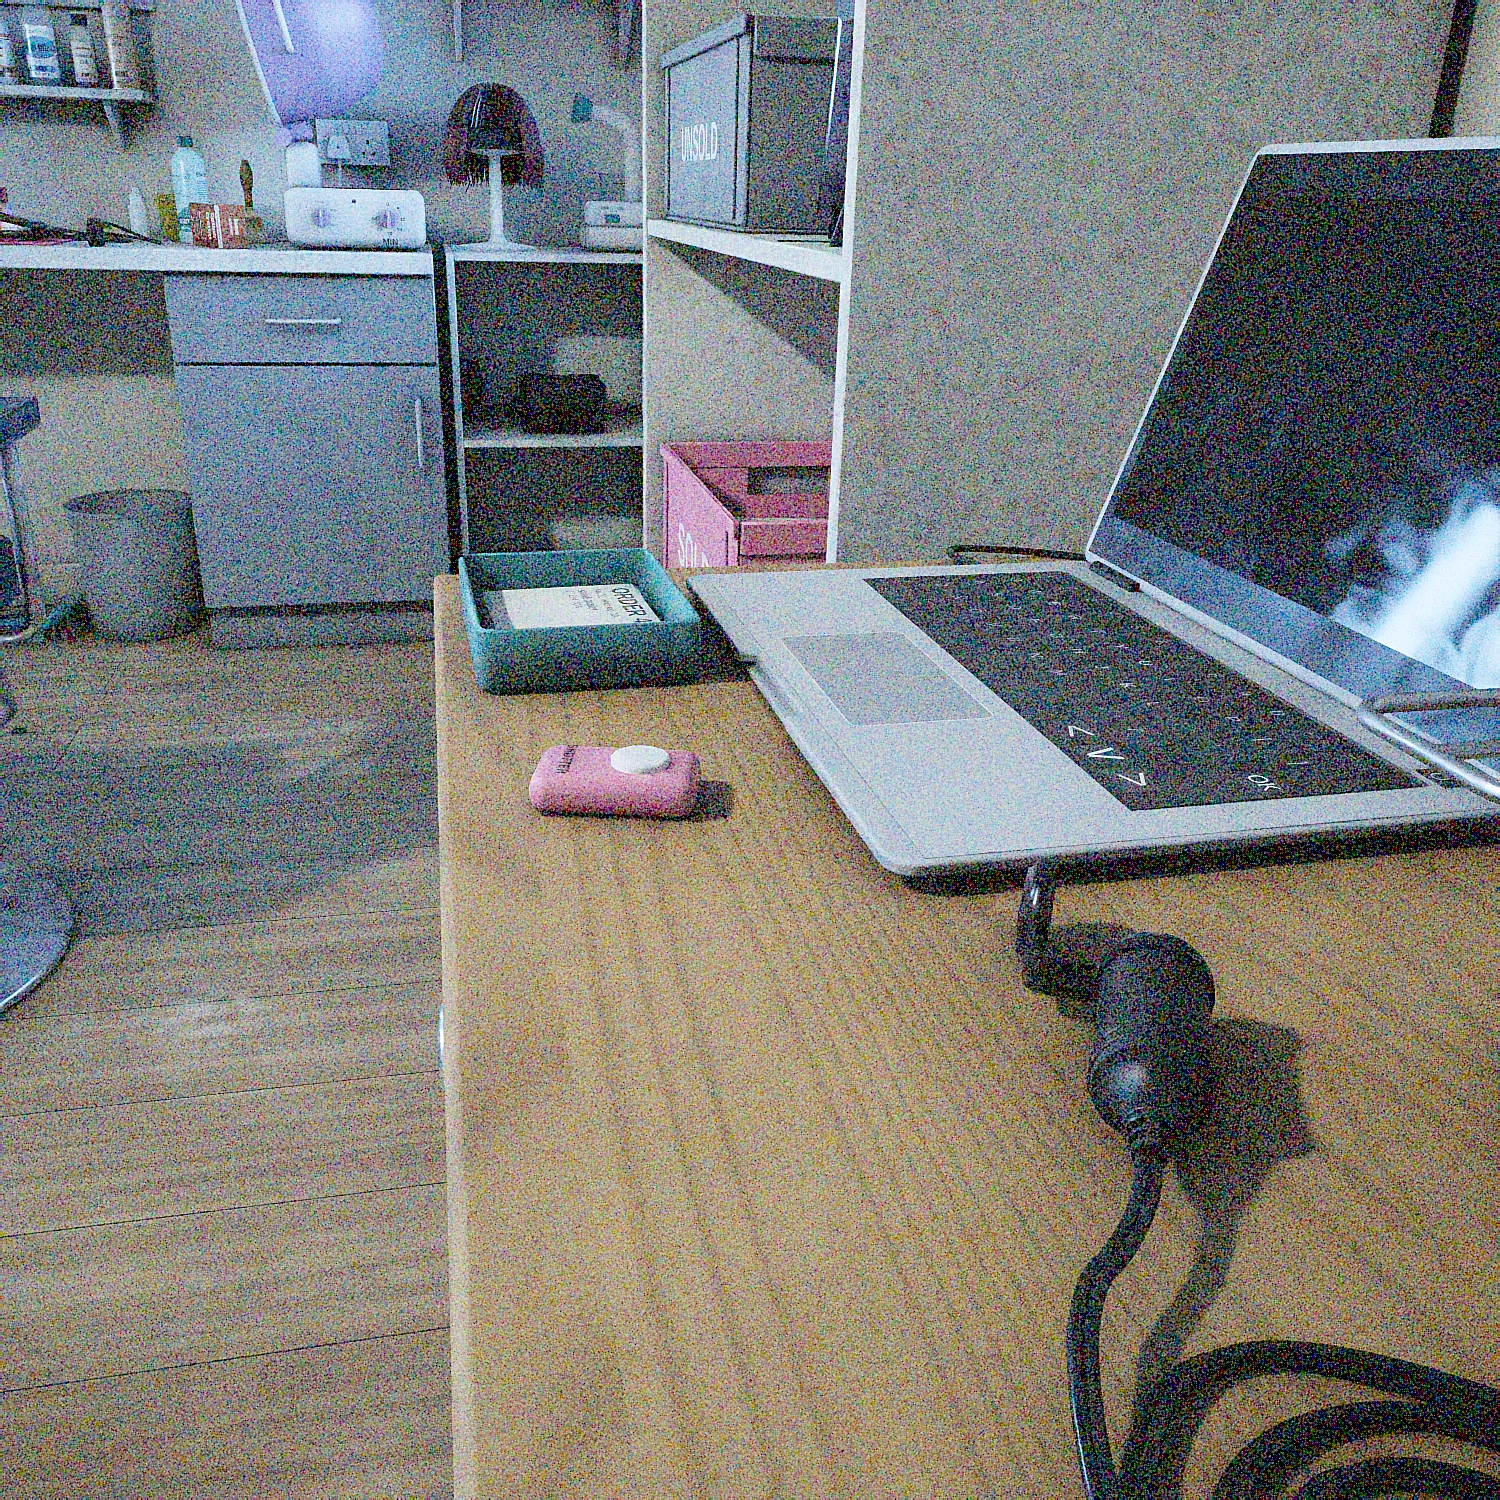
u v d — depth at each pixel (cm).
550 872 41.1
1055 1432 23.0
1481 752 30.2
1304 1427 22.6
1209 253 80.6
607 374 316.7
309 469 270.5
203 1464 105.3
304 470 270.3
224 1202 132.1
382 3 280.5
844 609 63.6
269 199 289.8
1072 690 53.9
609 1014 34.1
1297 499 58.2
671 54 134.2
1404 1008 35.4
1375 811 44.0
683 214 135.0
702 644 61.9
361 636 290.7
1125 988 31.3
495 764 48.5
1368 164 58.9
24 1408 109.6
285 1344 116.3
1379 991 36.1
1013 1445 22.7
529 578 65.8
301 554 276.5
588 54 292.4
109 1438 107.2
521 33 288.1
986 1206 28.0
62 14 269.4
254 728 245.0
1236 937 38.6
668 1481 21.9
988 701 52.6
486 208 299.7
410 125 290.2
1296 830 42.7
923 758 47.1
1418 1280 26.4
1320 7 76.5
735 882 40.8
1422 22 78.1
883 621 62.0
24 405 160.2
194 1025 159.3
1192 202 79.2
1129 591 67.7
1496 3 77.2
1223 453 63.7
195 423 262.6
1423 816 43.9
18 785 219.7
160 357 296.9
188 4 273.3
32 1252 125.3
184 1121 143.2
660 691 56.0
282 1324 118.3
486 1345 24.3
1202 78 76.6
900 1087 31.7
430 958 174.4
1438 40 78.7
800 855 42.6
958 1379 23.9
